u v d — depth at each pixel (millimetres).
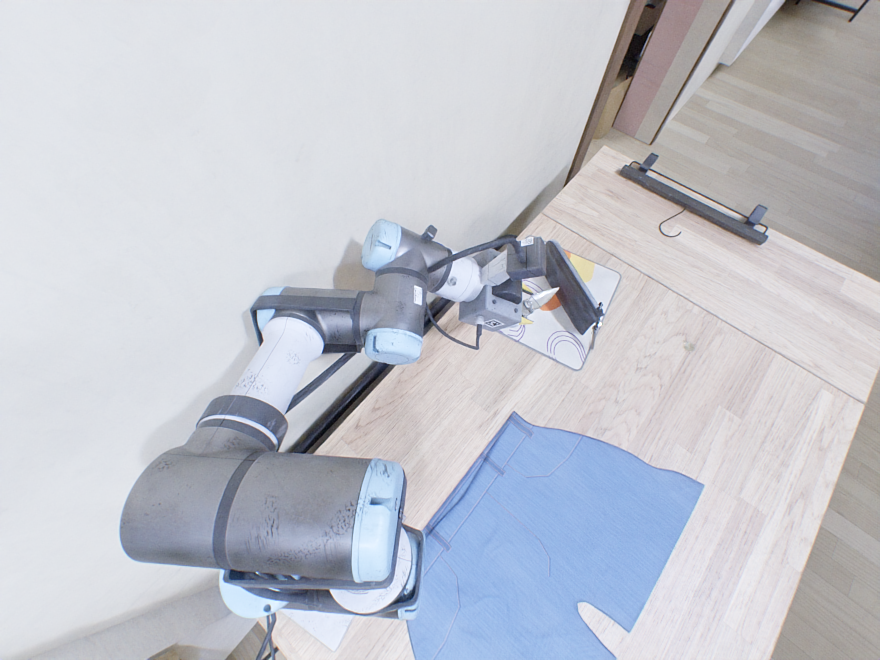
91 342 326
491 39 505
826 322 748
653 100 2045
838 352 720
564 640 535
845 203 2010
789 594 557
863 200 2017
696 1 1649
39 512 389
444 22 423
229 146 318
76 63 221
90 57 224
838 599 1267
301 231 442
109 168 263
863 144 2200
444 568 574
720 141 2232
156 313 358
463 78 508
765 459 639
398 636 544
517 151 792
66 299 291
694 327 748
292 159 374
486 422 674
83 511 437
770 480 625
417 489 628
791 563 574
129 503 229
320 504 228
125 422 407
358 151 438
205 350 436
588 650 530
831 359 714
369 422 678
